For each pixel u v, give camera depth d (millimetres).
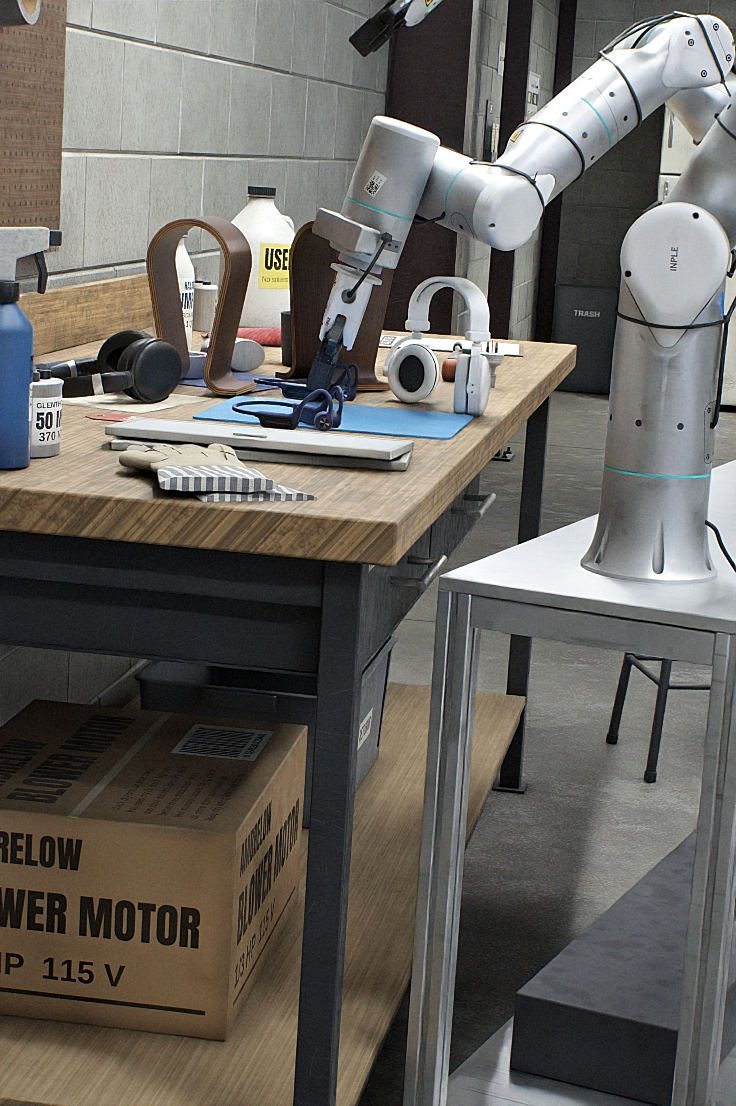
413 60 6571
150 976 2527
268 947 2783
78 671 3886
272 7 4928
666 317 2359
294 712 3291
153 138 4052
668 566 2412
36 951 2541
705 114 3074
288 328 3424
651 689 5190
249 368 3294
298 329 3183
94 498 2115
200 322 3983
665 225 2341
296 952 2823
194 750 2807
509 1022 2791
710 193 2426
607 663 5432
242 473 2155
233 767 2742
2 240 2201
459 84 6559
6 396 2212
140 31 3901
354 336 2922
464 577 2373
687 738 4763
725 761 2270
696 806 4259
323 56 5552
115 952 2527
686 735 4788
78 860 2513
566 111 2906
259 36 4827
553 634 2328
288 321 3421
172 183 4213
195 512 2099
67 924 2529
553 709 4943
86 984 2540
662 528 2411
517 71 8689
